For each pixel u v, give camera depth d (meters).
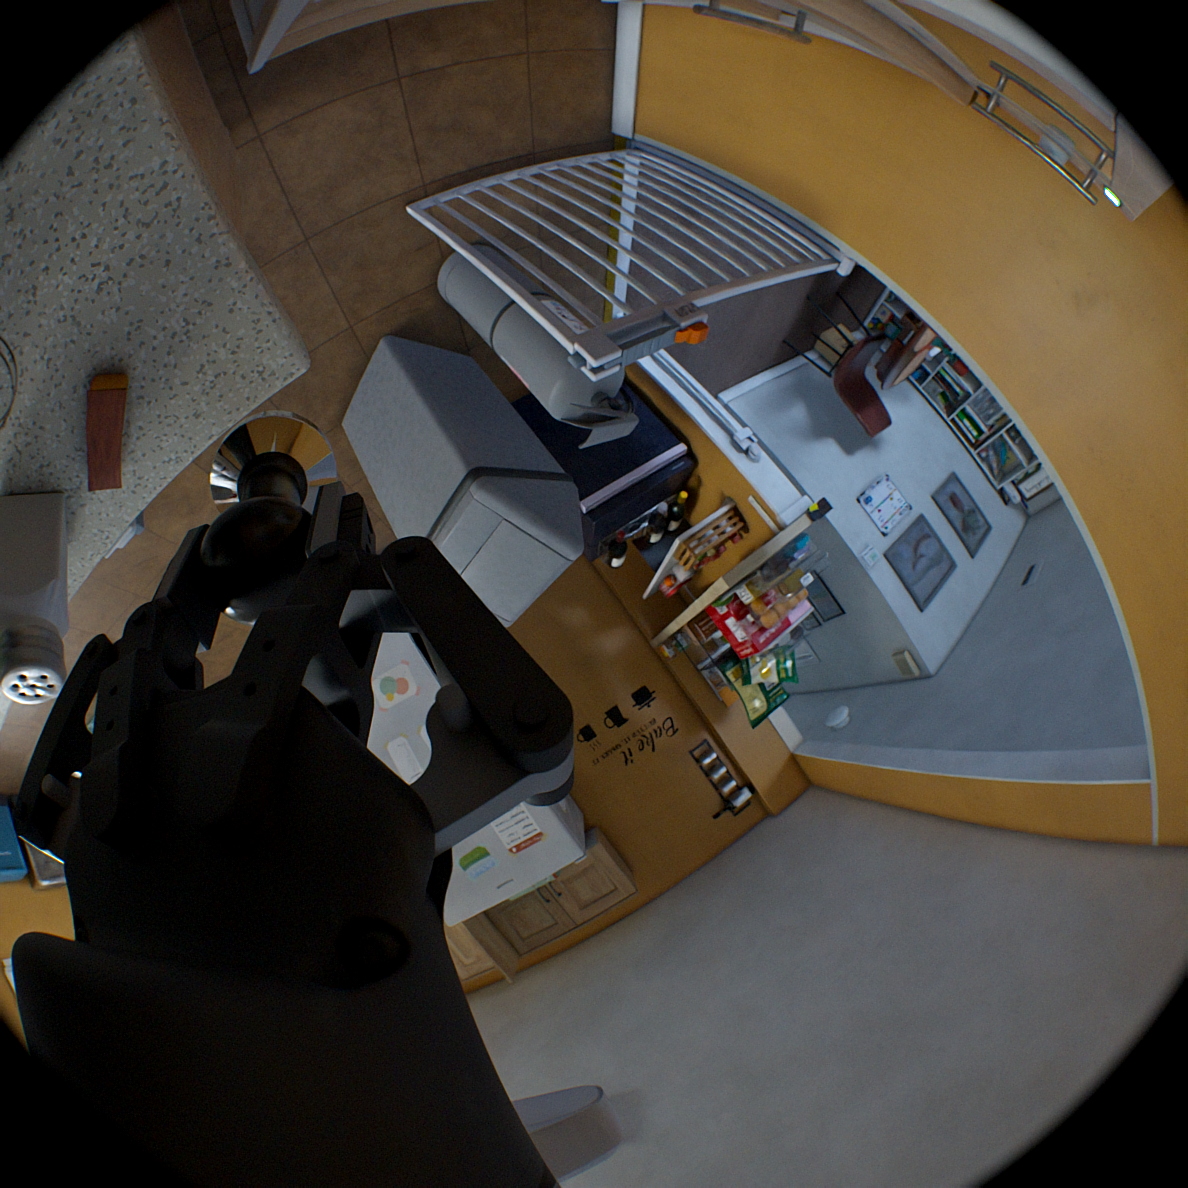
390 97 0.418
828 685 3.458
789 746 2.302
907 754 1.363
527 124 0.631
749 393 2.704
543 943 1.804
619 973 1.562
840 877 1.314
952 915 0.716
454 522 0.926
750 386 2.708
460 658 0.066
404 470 1.006
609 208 1.002
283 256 0.625
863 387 2.412
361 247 0.737
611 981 1.522
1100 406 0.280
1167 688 0.243
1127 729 0.542
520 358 0.847
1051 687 1.088
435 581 0.079
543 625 2.610
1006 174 0.186
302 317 0.800
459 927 1.820
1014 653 1.533
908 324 1.538
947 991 0.485
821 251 0.652
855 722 2.534
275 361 0.159
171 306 0.096
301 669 0.061
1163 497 0.209
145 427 0.127
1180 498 0.172
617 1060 0.948
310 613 0.066
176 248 0.078
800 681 3.912
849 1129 0.262
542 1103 0.053
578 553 0.971
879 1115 0.254
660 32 0.368
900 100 0.222
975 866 0.804
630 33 0.399
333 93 0.342
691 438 1.508
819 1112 0.369
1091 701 0.799
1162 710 0.254
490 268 0.586
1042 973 0.279
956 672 1.947
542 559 0.978
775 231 0.667
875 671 2.731
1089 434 0.324
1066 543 1.664
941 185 0.302
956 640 2.225
